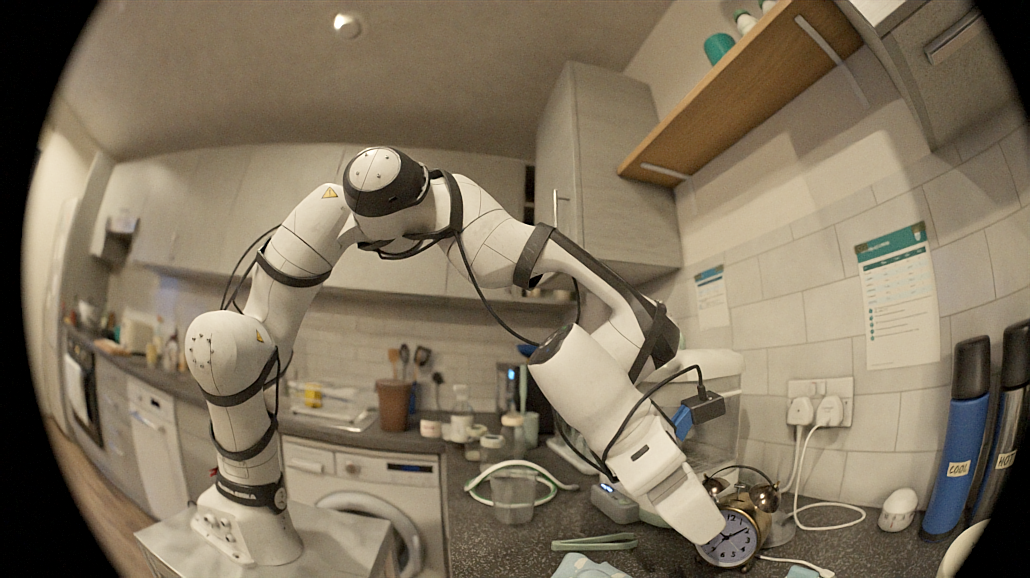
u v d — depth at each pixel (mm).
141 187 855
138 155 1004
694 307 779
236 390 258
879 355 289
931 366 184
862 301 337
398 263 1301
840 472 297
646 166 791
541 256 410
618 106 939
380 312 1525
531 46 1110
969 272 129
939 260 189
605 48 1100
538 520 457
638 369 371
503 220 428
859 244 347
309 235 371
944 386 150
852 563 121
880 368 282
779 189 535
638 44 1058
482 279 425
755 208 604
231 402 251
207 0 420
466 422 888
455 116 1541
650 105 990
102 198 636
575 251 410
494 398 1579
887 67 177
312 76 1099
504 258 410
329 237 395
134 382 526
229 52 752
